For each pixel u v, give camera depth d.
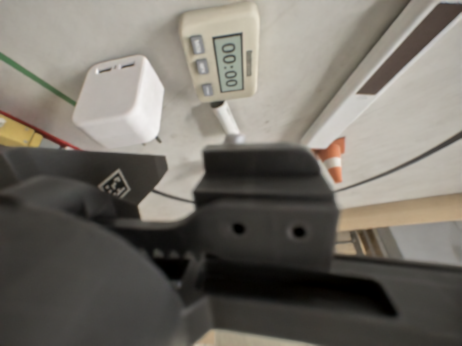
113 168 0.097
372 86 0.218
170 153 0.334
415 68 0.226
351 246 4.895
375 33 0.192
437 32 0.179
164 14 0.169
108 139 0.179
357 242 2.907
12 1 0.164
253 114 0.266
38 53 0.194
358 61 0.213
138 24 0.174
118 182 0.100
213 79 0.199
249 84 0.206
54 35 0.182
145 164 0.117
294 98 0.247
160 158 0.132
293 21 0.178
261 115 0.268
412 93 0.254
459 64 0.227
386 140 0.333
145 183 0.119
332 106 0.245
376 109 0.272
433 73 0.233
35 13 0.169
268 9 0.169
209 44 0.171
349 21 0.182
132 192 0.110
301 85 0.232
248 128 0.289
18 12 0.169
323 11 0.174
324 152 0.331
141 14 0.169
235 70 0.191
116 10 0.167
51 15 0.170
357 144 0.338
